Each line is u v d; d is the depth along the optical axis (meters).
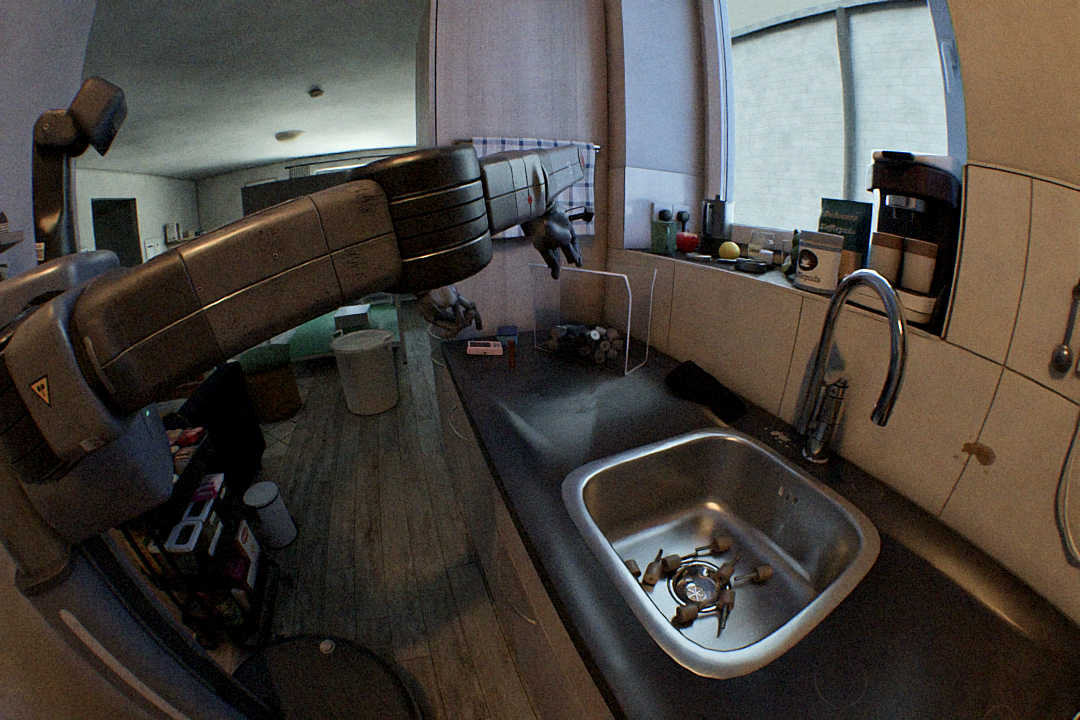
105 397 0.138
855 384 0.537
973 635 0.178
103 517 0.221
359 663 0.770
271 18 1.077
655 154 1.118
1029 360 0.230
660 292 1.051
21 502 0.133
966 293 0.323
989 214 0.260
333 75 1.999
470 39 0.887
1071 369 0.160
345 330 3.725
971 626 0.190
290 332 4.539
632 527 0.666
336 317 3.765
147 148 2.016
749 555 0.585
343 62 1.828
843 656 0.245
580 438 0.685
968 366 0.331
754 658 0.276
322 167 4.766
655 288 1.070
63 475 0.126
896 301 0.322
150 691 0.222
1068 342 0.162
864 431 0.522
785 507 0.559
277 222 0.190
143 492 0.263
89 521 0.203
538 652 0.578
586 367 0.988
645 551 0.626
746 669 0.267
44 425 0.103
